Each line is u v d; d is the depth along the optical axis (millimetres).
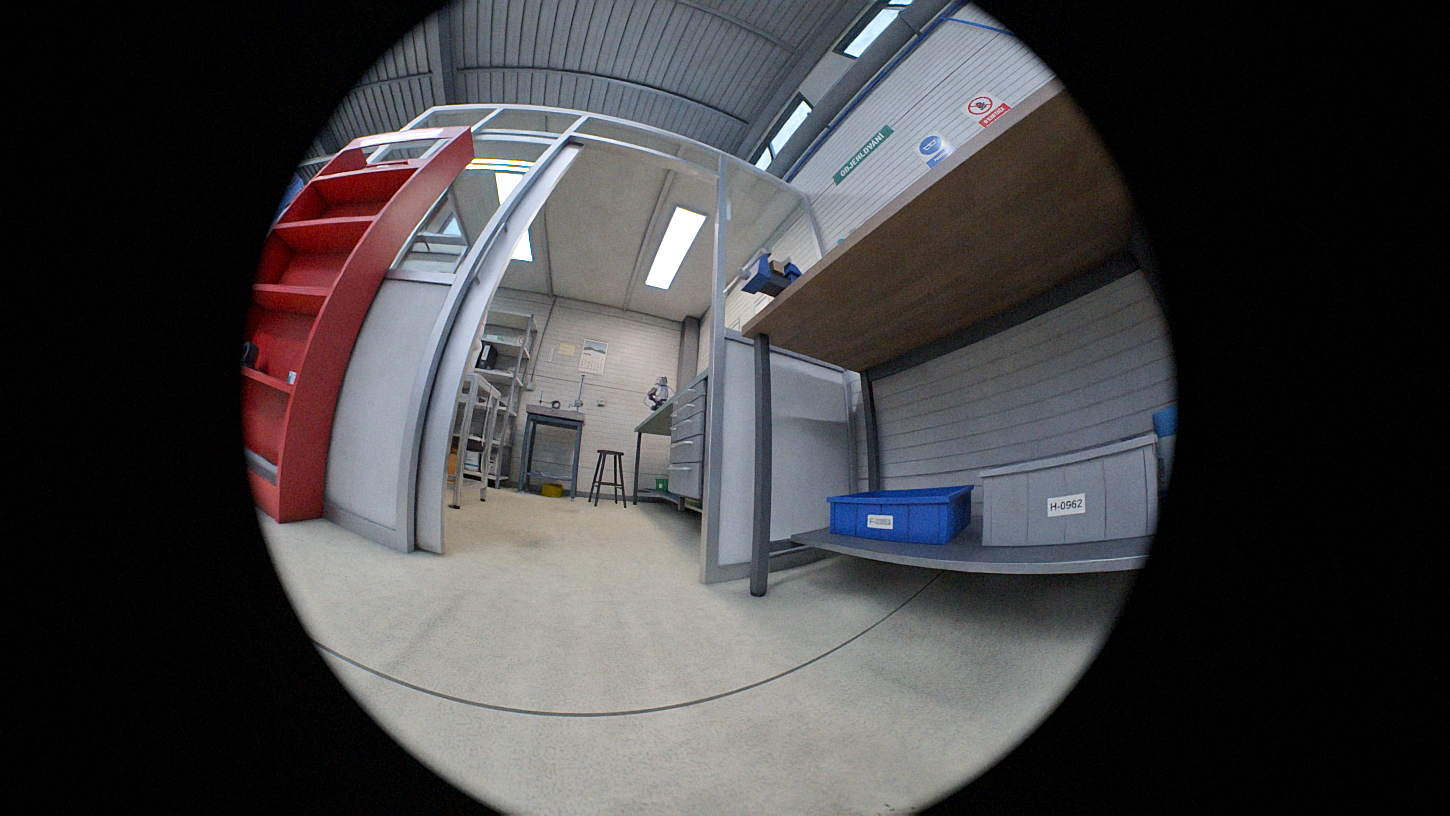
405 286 561
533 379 2870
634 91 2315
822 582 738
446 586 366
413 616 209
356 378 423
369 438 424
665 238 2351
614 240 2382
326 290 259
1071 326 355
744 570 839
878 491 877
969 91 429
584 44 1461
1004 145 163
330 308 281
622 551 1059
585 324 3313
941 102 606
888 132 1003
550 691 207
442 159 536
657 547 1193
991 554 283
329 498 278
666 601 624
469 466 2067
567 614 459
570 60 1645
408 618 196
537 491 2578
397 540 393
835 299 707
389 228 440
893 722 138
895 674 236
